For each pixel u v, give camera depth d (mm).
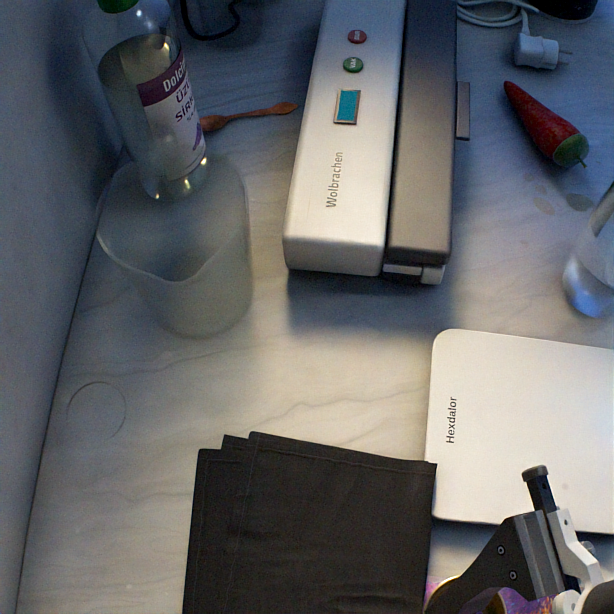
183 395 616
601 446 585
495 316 636
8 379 526
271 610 563
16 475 558
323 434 607
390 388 618
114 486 595
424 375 621
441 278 624
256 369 622
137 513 589
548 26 745
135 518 587
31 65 462
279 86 710
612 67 728
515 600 568
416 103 632
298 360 624
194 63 722
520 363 605
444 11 671
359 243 587
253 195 671
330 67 642
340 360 624
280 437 605
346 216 593
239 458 599
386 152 613
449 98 634
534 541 321
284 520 583
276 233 659
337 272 634
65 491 593
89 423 609
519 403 595
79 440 605
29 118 481
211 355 626
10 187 477
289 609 563
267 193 671
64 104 536
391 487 588
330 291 642
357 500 587
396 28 659
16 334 530
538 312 638
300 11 746
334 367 623
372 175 605
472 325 634
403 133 621
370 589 567
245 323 634
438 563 578
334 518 584
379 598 565
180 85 531
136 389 618
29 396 569
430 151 615
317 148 613
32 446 585
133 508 590
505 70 720
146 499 592
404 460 593
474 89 711
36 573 574
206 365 623
